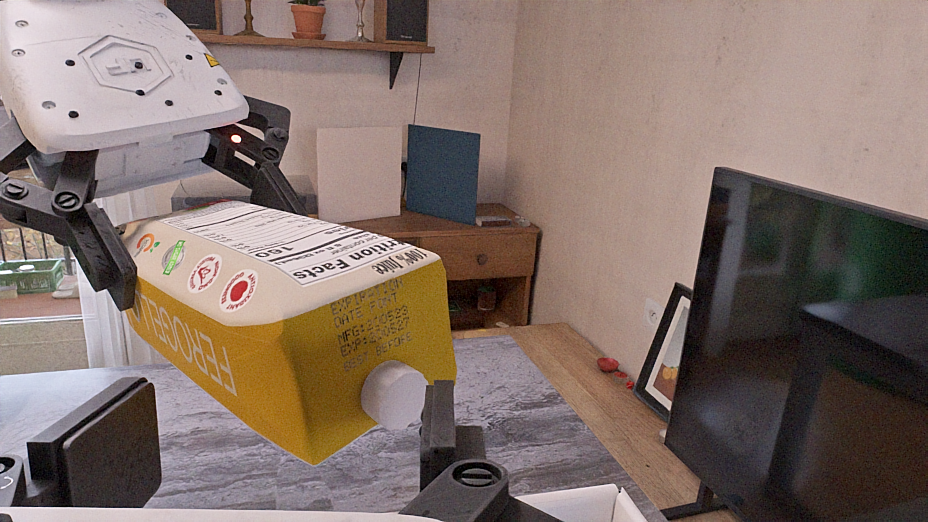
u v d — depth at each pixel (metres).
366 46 1.948
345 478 0.686
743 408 1.000
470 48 2.290
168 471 0.679
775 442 0.937
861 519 0.799
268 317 0.179
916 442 0.724
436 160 2.132
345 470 0.700
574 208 1.950
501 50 2.329
